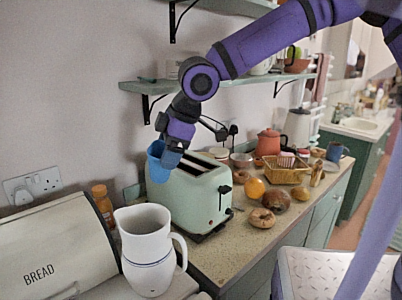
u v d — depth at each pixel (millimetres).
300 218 821
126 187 852
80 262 516
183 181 635
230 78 451
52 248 494
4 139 554
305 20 408
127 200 859
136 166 864
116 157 796
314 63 1467
